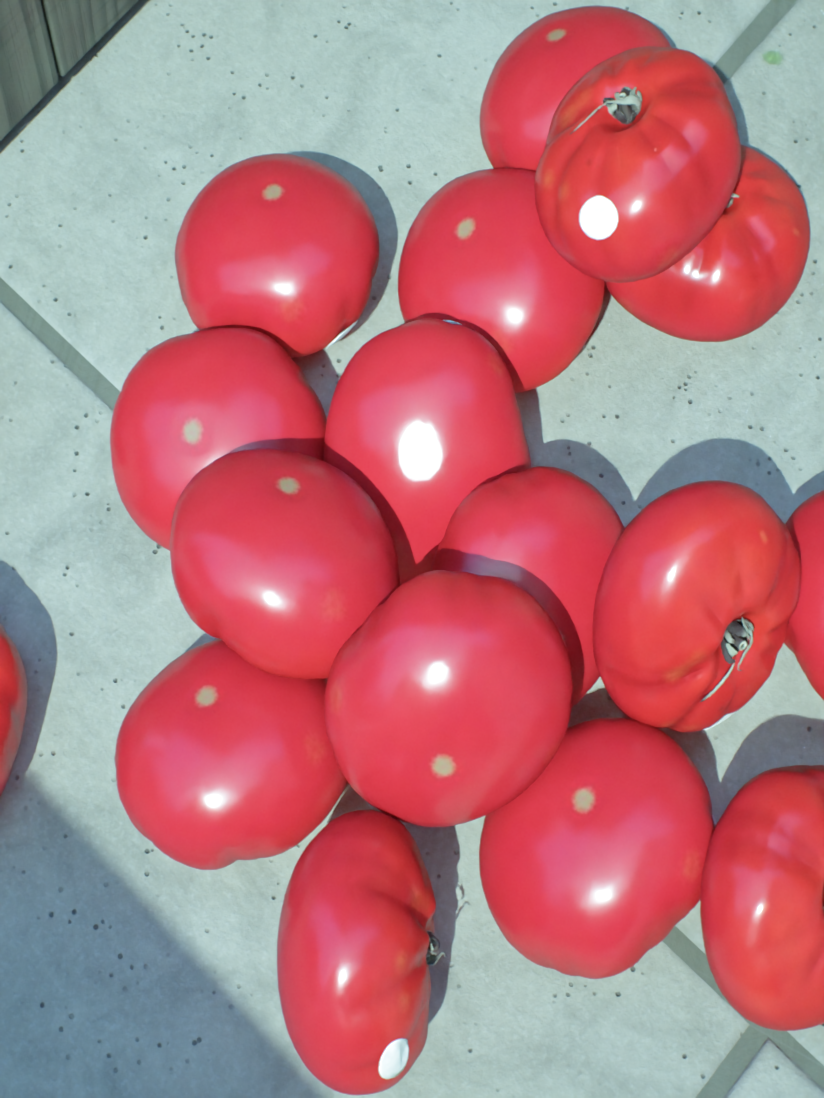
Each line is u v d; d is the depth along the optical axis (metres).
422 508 1.142
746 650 1.079
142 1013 1.116
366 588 1.084
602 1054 1.099
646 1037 1.101
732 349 1.242
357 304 1.208
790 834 1.037
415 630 1.036
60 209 1.297
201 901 1.137
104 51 1.338
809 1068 1.092
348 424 1.148
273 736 1.088
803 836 1.038
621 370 1.240
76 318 1.269
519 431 1.155
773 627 1.089
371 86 1.319
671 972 1.113
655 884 1.058
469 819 1.075
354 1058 1.023
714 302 1.184
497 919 1.093
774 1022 1.047
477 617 1.038
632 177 1.116
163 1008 1.117
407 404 1.136
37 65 1.285
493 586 1.052
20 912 1.138
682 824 1.064
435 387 1.136
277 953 1.050
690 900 1.072
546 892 1.065
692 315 1.192
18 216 1.296
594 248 1.131
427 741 1.040
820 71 1.310
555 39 1.232
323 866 1.038
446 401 1.136
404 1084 1.098
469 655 1.033
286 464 1.106
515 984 1.114
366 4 1.341
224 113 1.316
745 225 1.190
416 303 1.203
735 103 1.304
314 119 1.312
